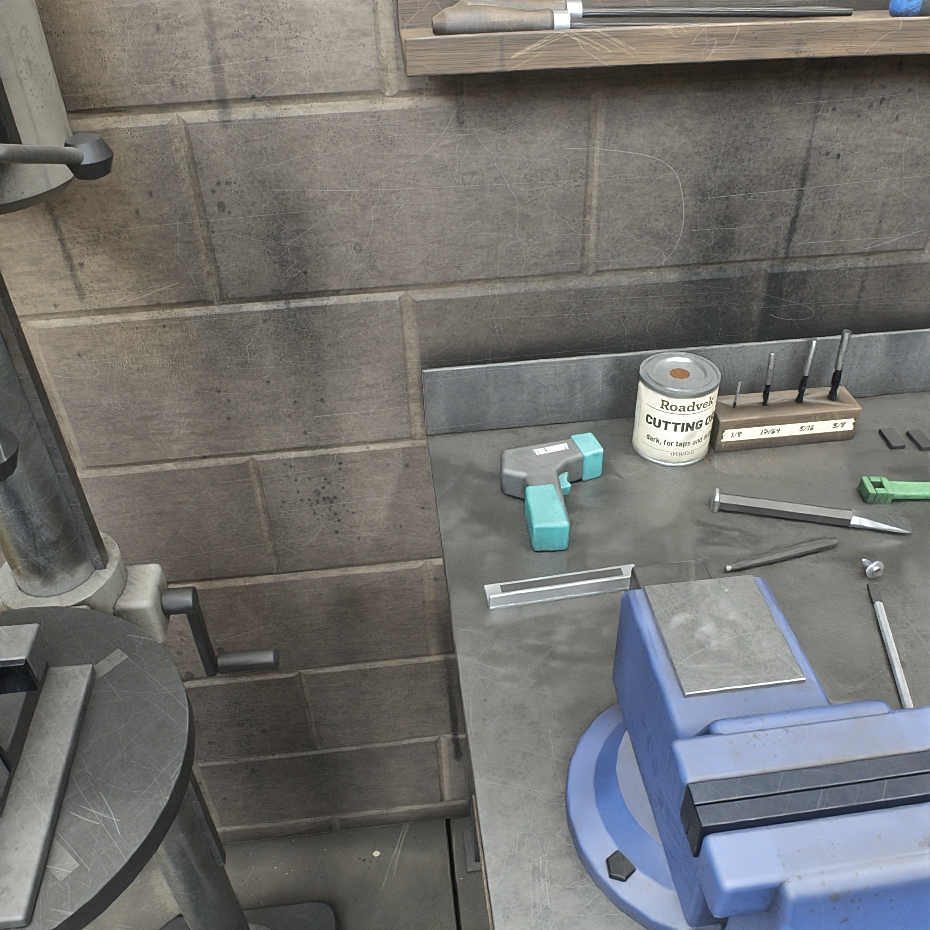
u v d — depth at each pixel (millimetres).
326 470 1084
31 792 580
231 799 1487
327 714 1376
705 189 918
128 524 1098
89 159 574
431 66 698
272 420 1029
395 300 954
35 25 664
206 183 852
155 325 937
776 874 395
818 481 952
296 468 1077
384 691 1358
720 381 1040
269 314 946
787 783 428
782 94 866
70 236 866
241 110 817
